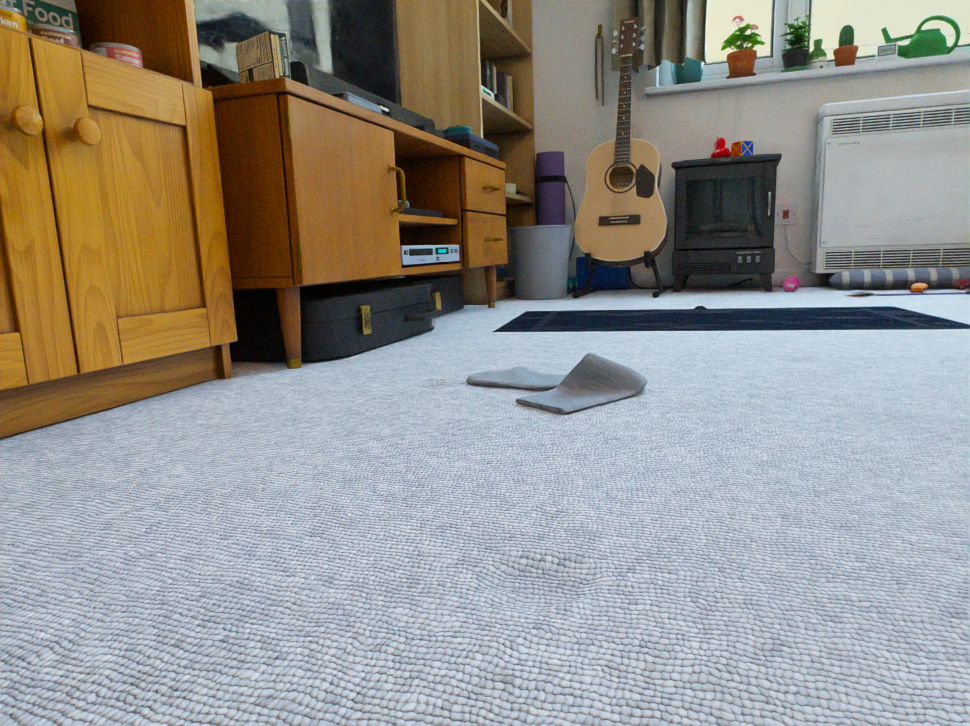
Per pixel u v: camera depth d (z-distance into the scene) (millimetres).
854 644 315
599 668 304
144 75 876
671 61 2616
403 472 584
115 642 338
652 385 907
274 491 548
